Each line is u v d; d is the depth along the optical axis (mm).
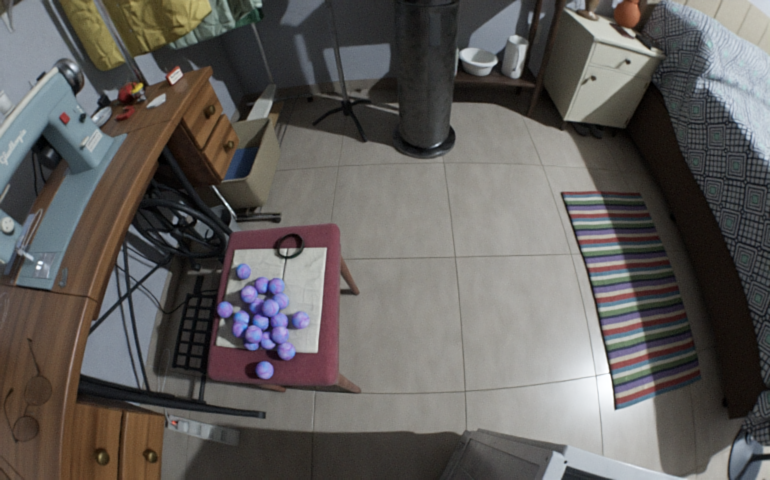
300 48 1480
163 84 599
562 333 992
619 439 778
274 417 913
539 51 1434
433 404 917
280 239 708
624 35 991
